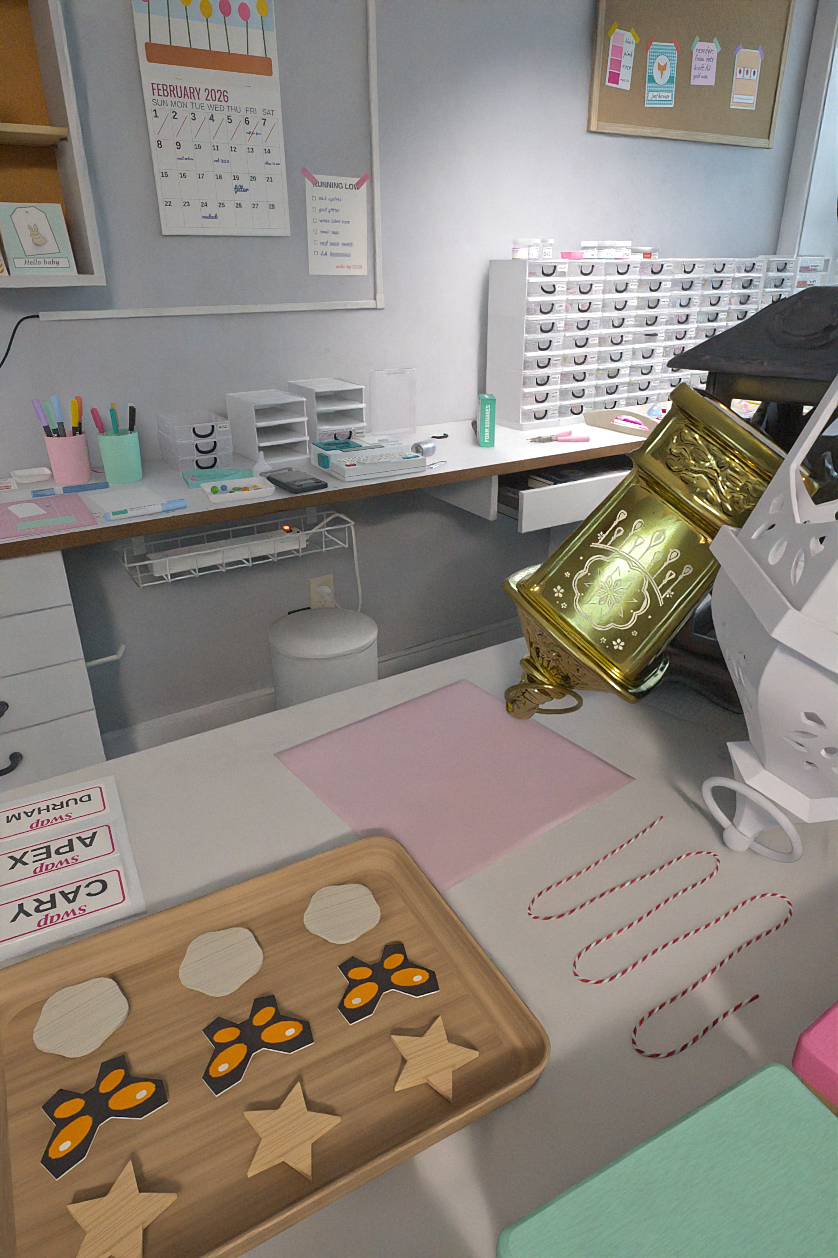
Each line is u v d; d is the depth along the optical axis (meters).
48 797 0.371
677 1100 0.237
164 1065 0.246
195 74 1.520
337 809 0.363
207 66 1.526
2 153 1.409
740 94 2.233
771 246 2.536
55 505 1.413
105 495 1.473
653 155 2.165
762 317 0.380
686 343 2.202
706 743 0.411
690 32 2.074
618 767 0.392
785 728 0.272
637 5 1.964
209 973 0.274
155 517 1.351
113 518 1.333
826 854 0.334
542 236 2.070
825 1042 0.215
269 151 1.639
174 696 1.985
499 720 0.432
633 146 2.119
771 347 0.367
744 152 2.334
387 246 1.856
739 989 0.273
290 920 0.300
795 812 0.299
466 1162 0.221
